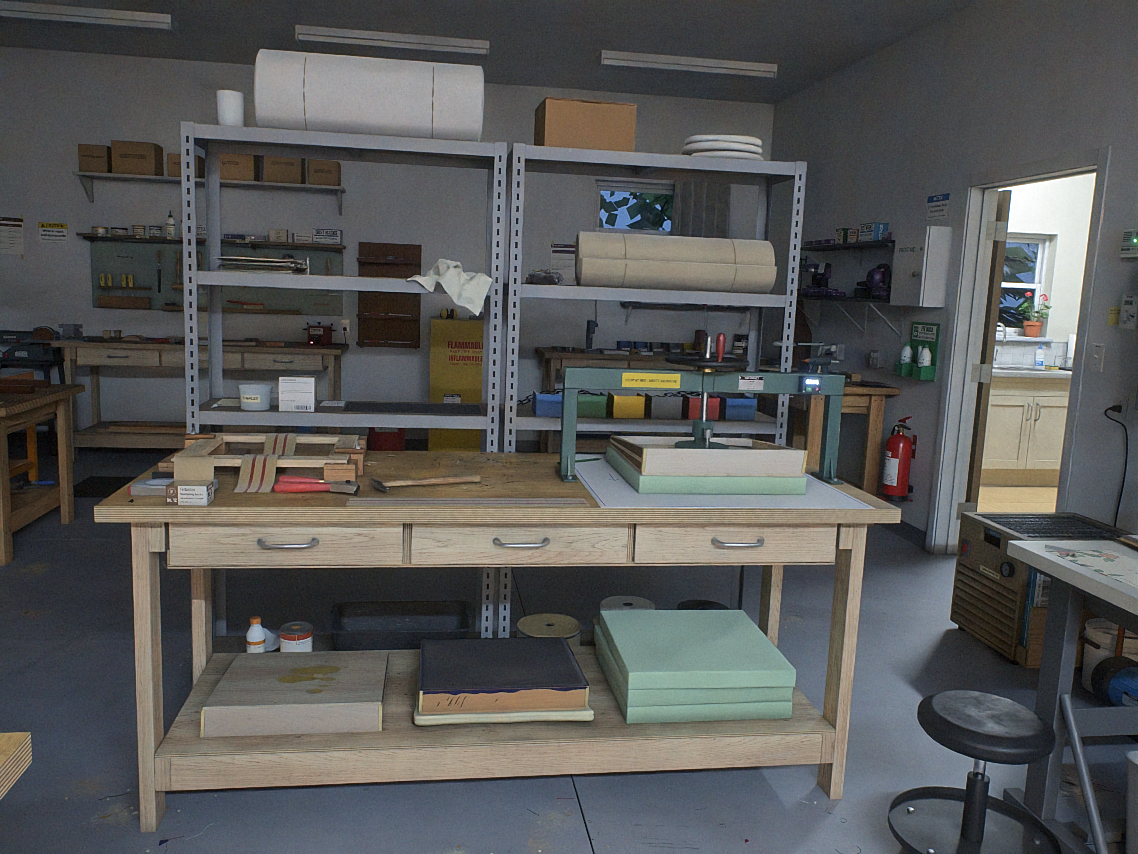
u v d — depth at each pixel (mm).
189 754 2285
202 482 2204
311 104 2815
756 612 4081
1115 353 3815
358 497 2286
